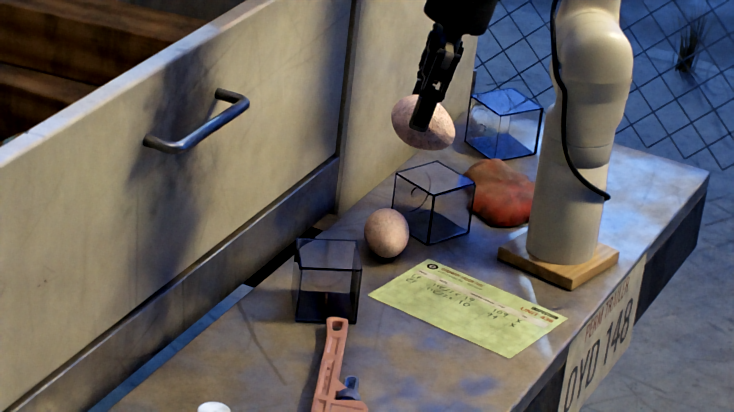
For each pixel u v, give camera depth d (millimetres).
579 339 2636
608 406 3533
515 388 2479
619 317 2805
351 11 2722
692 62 4935
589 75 2609
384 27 2827
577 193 2686
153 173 2328
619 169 3059
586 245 2731
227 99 2408
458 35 2310
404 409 2412
